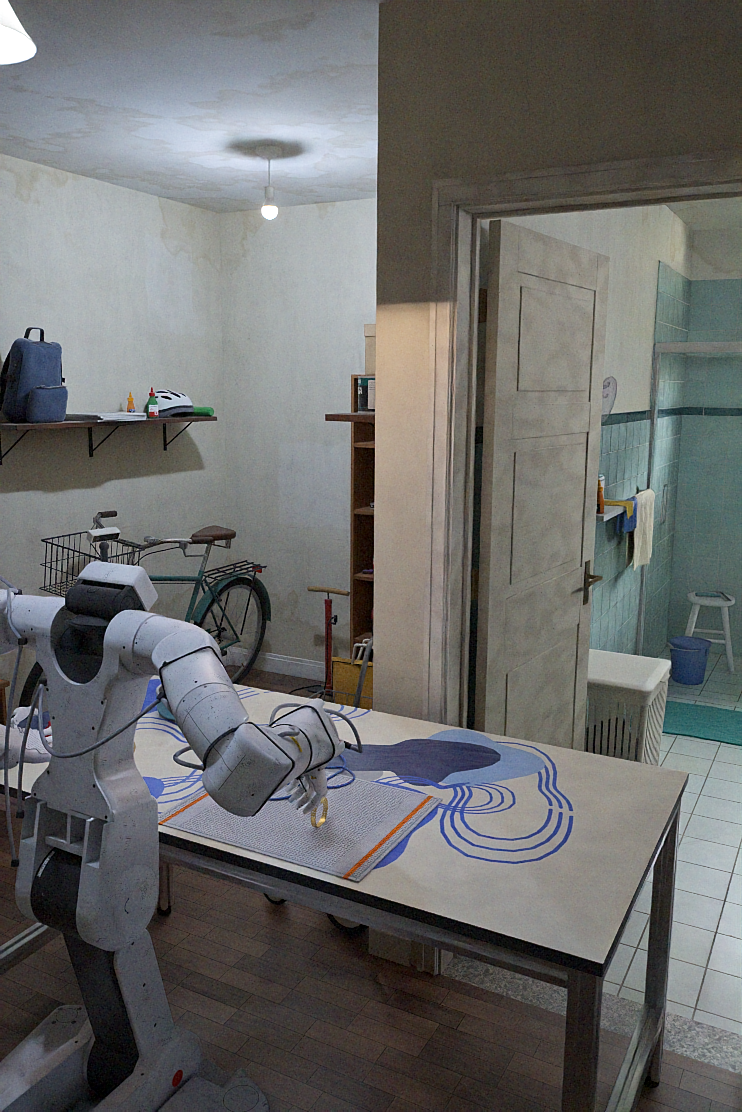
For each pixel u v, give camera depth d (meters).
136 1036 1.647
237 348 5.133
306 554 5.131
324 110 3.138
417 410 2.378
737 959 2.701
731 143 1.938
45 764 2.107
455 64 2.189
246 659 5.107
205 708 1.232
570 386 2.874
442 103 2.219
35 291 3.989
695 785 3.880
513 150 2.156
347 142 3.550
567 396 2.875
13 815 3.560
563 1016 2.450
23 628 1.577
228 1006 2.478
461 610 2.500
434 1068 2.260
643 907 2.967
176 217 4.741
